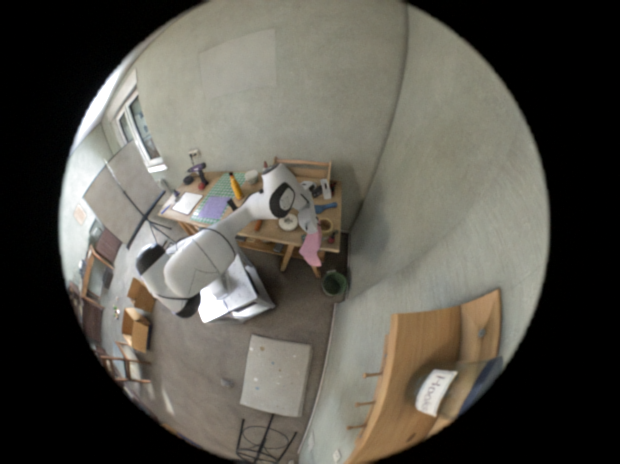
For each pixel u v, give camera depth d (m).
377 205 0.953
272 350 1.011
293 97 0.707
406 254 0.523
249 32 0.290
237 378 0.797
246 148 1.071
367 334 0.490
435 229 0.363
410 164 0.538
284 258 1.173
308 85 0.629
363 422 0.149
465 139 0.194
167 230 1.749
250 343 1.037
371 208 1.076
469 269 0.146
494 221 0.099
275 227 0.868
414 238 0.483
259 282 1.282
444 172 0.318
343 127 0.826
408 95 0.441
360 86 0.572
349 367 0.509
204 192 1.070
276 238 0.825
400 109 0.562
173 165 1.278
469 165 0.203
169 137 0.950
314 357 0.991
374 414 0.063
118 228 0.761
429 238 0.390
